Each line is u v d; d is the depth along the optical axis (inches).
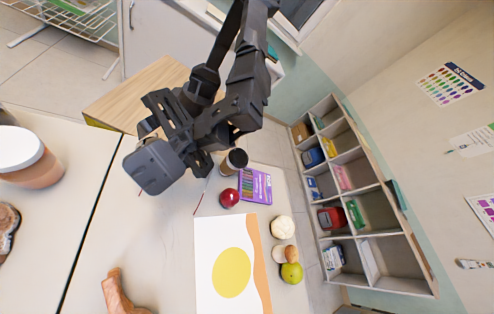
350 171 69.81
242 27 8.12
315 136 77.99
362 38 51.94
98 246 9.26
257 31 8.24
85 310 7.65
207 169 9.80
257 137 74.69
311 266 57.37
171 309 9.99
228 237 15.29
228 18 12.75
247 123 7.04
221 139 7.23
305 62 59.72
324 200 65.28
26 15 34.48
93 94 37.30
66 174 9.79
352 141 71.77
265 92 7.95
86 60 39.81
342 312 51.58
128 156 4.79
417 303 42.08
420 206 47.19
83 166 10.62
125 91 16.70
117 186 11.49
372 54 57.84
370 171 62.52
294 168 82.52
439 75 48.65
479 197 36.97
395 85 60.24
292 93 74.42
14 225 7.15
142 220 11.54
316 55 57.23
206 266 12.76
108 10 37.47
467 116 41.69
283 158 80.28
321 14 44.68
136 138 14.11
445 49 48.15
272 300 14.77
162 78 21.10
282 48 53.89
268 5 9.31
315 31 49.16
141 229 11.22
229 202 15.28
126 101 16.27
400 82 58.81
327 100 77.23
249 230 17.17
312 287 52.65
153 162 5.22
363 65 62.33
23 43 31.66
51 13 35.63
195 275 11.94
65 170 9.85
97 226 9.68
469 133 40.77
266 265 16.35
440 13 44.98
